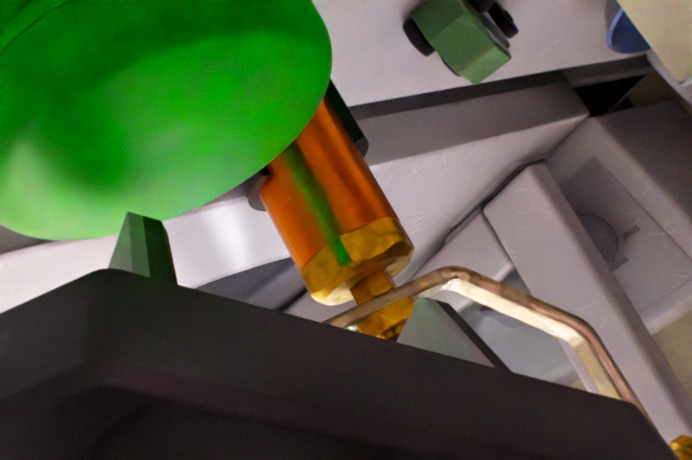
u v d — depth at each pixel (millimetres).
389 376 116
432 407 112
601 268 638
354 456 99
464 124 588
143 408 93
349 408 104
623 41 483
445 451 106
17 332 105
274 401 99
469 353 170
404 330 200
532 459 112
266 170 259
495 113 610
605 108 789
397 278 833
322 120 263
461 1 371
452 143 573
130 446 88
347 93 433
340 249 246
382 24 388
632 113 688
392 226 252
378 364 117
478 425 113
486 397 122
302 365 109
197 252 513
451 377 123
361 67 415
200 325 107
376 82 438
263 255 576
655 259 676
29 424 92
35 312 107
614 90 777
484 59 385
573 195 699
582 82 682
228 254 542
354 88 432
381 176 553
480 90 616
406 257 258
